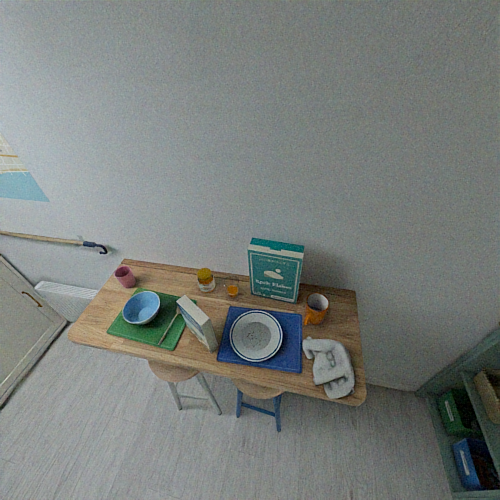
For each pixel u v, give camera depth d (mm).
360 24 485
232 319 948
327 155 671
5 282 1528
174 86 636
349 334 887
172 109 677
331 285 1032
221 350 864
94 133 782
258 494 1251
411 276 903
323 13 486
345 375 767
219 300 1020
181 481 1300
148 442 1427
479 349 1064
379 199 725
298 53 536
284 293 958
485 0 431
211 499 1247
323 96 580
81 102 721
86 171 897
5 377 1587
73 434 1474
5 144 891
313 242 893
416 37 480
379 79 536
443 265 838
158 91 653
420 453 1331
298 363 819
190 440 1424
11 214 1184
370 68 527
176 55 588
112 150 811
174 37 565
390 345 1248
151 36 573
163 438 1437
